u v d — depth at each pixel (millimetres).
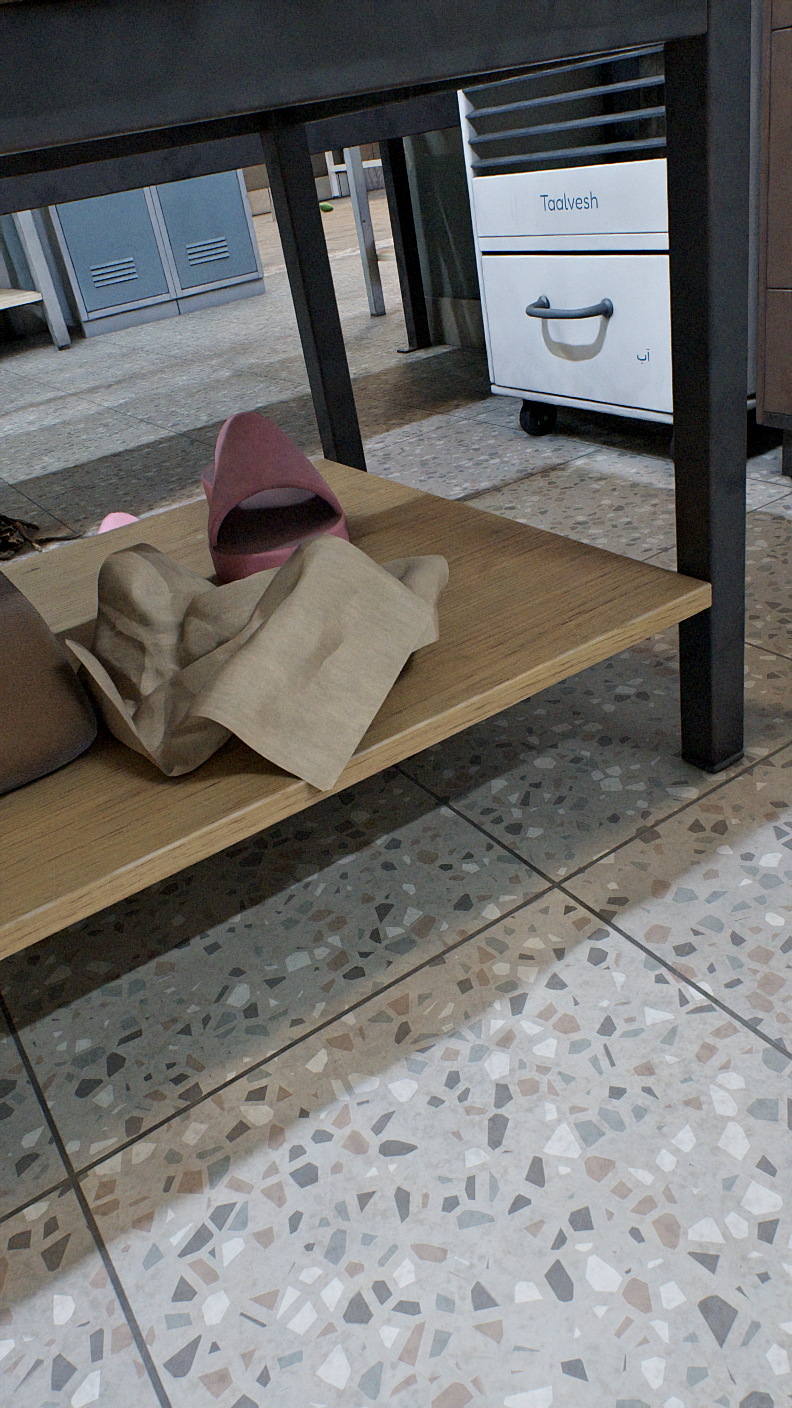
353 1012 537
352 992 549
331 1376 381
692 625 624
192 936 610
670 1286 389
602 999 517
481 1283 402
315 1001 548
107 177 1093
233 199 3120
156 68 343
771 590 880
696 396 550
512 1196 432
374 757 501
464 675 546
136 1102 508
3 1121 512
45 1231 454
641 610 579
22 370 2696
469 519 754
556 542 687
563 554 667
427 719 513
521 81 1247
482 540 713
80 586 766
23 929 429
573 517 1108
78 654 501
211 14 347
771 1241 397
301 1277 416
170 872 459
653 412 1152
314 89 374
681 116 489
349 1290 408
